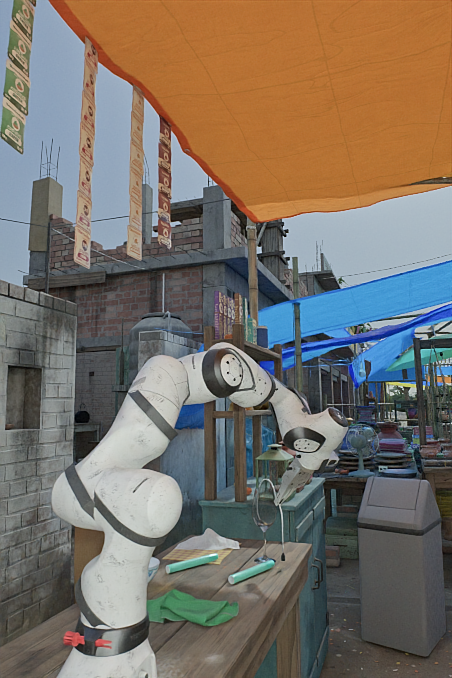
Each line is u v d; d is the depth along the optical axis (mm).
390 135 1845
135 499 759
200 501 1960
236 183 2254
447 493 4079
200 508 4895
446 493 4080
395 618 2423
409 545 2423
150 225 10181
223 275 5997
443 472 3423
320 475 3915
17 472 2604
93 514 791
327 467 4079
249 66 1370
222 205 6142
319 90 1456
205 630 1057
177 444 4486
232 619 1112
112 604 763
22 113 1042
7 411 2736
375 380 9220
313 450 1293
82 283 6549
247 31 1246
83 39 1289
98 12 1180
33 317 2802
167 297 6245
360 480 3718
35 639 1012
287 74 1397
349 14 1171
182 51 1323
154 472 806
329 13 1167
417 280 3839
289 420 1292
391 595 2449
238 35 1261
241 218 12017
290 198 2473
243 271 6453
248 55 1326
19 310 2699
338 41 1266
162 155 1689
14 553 2539
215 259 5952
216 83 1460
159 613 1145
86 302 6665
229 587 1317
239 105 1566
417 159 2076
